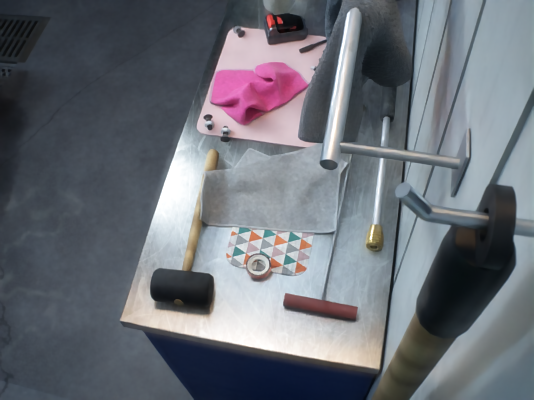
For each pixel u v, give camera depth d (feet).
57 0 9.015
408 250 2.689
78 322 6.222
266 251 3.356
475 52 1.592
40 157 7.398
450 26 2.227
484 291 0.687
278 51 4.151
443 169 1.939
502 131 1.158
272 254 3.344
